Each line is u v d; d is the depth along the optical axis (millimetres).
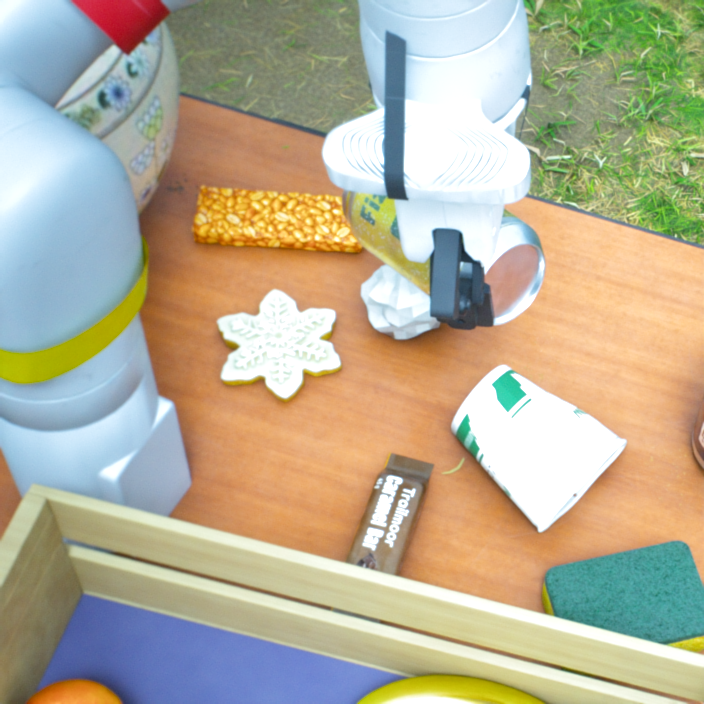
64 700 828
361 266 1089
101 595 916
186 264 1071
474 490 998
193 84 2159
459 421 982
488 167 660
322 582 832
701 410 992
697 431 1006
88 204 709
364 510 960
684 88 2277
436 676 883
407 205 732
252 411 1011
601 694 872
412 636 874
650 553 952
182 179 1114
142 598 903
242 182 1119
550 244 1122
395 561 941
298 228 1083
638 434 1039
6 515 947
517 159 663
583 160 2170
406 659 891
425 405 1030
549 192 2129
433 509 986
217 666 897
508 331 1073
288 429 1006
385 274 1032
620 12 2352
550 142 2182
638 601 932
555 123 2184
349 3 2289
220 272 1071
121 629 903
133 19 741
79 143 704
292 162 1136
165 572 877
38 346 751
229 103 2147
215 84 2164
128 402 841
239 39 2219
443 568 964
